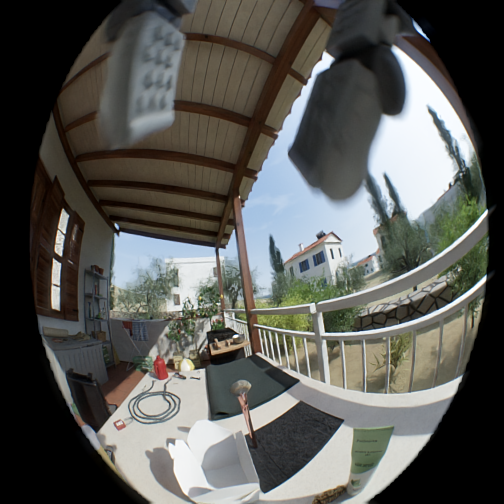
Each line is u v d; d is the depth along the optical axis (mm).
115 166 1200
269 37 586
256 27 509
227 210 2210
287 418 248
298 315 2493
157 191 1793
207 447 124
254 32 547
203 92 946
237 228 1647
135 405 192
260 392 404
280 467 100
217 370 631
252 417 282
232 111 1168
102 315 1375
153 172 1588
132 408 168
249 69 833
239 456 127
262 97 933
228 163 1716
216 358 956
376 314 1465
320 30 452
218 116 1113
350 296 432
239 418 281
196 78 812
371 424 96
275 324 2435
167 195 2056
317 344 568
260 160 1745
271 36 578
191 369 1625
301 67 797
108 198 1627
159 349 2142
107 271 1873
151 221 2614
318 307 579
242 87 973
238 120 1180
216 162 1639
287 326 2388
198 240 3622
